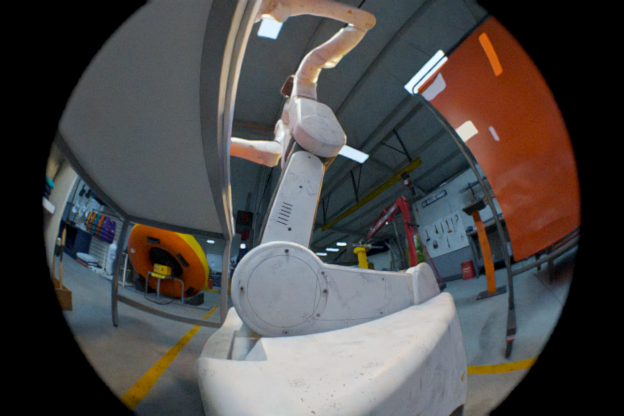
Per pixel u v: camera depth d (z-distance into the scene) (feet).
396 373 0.218
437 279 9.790
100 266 3.221
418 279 0.925
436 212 11.128
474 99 1.491
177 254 4.425
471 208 3.480
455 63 1.558
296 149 1.312
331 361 0.324
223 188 1.284
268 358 0.335
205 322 1.840
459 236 8.762
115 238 4.476
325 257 54.787
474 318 1.734
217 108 0.578
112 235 4.134
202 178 1.211
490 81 0.964
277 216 0.955
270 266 0.712
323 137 1.292
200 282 5.271
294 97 1.824
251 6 0.215
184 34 0.225
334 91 10.508
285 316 0.633
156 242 3.867
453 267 8.750
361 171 20.843
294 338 0.538
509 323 0.523
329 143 1.284
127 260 3.858
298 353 0.387
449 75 1.855
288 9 0.725
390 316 0.737
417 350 0.292
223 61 0.378
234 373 0.219
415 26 4.113
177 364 0.989
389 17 4.040
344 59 7.799
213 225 2.260
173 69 0.364
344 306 0.754
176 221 2.094
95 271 2.367
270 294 0.655
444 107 2.219
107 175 0.793
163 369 0.717
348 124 13.856
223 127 0.785
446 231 9.929
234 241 44.035
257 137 14.247
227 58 0.391
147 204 1.514
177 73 0.394
